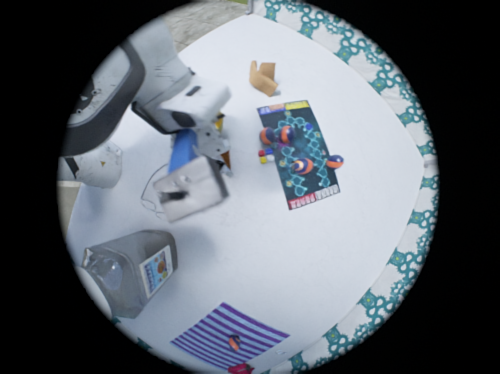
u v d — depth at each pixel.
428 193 0.287
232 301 0.321
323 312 0.320
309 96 0.347
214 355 0.304
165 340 0.308
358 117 0.347
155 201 0.331
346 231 0.332
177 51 1.314
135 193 0.332
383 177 0.339
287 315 0.320
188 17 1.363
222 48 0.354
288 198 0.332
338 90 0.350
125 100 0.066
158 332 0.309
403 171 0.342
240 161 0.337
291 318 0.319
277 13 0.319
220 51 0.353
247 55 0.353
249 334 0.311
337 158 0.280
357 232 0.332
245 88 0.346
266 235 0.330
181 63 0.100
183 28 1.343
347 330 0.262
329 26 0.264
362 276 0.325
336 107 0.347
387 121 0.349
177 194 0.098
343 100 0.349
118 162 0.321
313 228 0.332
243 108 0.343
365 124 0.346
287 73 0.350
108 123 0.062
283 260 0.328
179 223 0.330
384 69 0.258
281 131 0.292
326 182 0.335
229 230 0.330
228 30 0.360
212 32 0.359
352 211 0.334
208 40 0.356
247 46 0.355
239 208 0.333
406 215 0.335
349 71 0.356
